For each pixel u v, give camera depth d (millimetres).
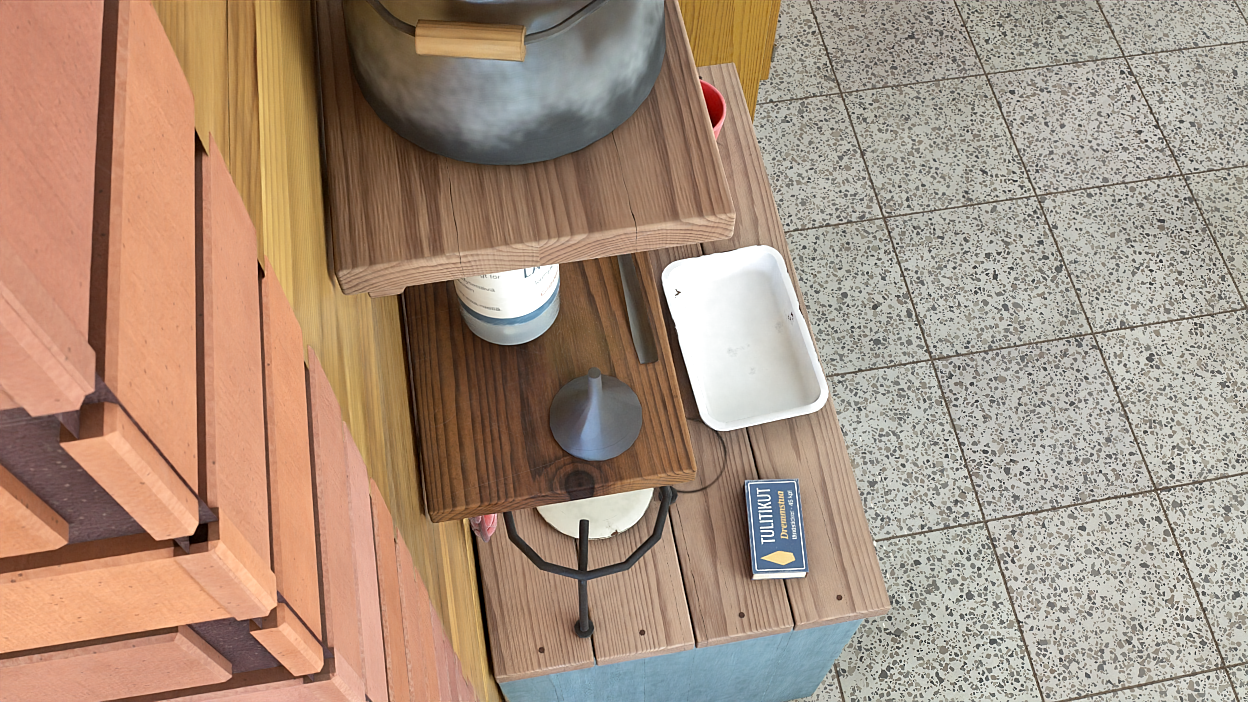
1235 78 2392
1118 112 2347
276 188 506
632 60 602
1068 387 2061
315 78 660
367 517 597
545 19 558
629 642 1339
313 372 503
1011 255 2188
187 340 315
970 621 1868
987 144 2307
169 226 314
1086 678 1825
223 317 360
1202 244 2201
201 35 387
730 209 613
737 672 1569
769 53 2102
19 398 227
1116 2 2487
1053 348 2097
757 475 1446
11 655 371
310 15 677
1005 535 1935
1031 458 1998
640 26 599
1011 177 2271
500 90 578
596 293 981
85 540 312
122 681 405
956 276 2166
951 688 1819
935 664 1836
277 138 522
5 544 288
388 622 606
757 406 1475
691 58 660
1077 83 2381
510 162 617
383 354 782
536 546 1392
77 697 413
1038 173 2275
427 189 618
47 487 281
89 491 287
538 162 626
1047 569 1908
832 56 2410
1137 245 2200
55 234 231
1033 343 2103
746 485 1404
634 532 1400
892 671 1831
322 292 571
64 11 254
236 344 371
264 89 524
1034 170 2279
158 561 314
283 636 386
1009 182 2265
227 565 324
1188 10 2479
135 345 271
